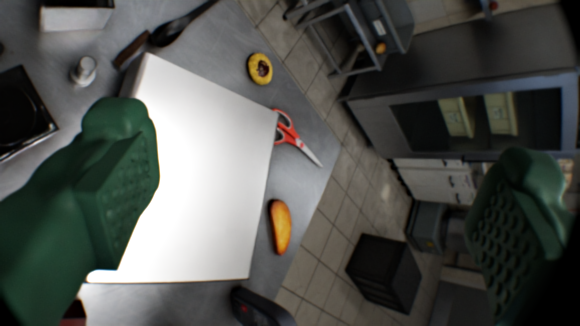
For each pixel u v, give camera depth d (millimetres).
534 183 58
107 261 55
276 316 402
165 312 405
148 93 333
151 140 78
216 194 391
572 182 2386
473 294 3660
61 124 330
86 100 351
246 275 418
